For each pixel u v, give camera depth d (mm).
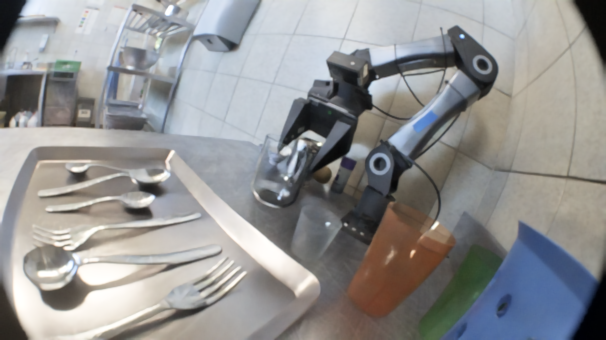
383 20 457
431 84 411
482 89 221
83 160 166
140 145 305
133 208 152
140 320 66
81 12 834
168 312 88
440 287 214
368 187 362
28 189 59
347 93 348
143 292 90
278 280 162
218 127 832
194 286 119
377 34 472
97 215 119
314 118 373
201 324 93
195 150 403
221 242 181
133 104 1256
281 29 648
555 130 108
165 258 124
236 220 206
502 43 271
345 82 332
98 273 77
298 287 158
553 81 101
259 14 711
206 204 227
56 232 67
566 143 80
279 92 654
